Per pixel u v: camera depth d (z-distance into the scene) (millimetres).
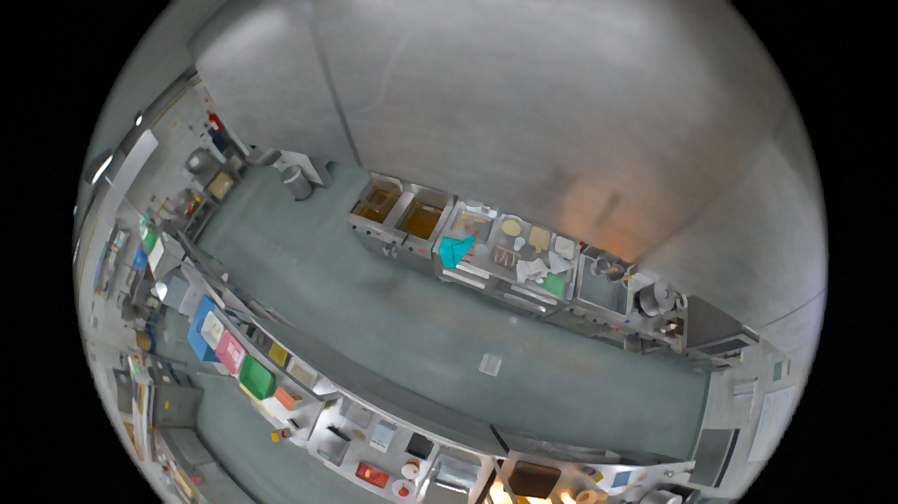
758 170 147
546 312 2036
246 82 451
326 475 1572
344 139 594
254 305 1868
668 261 465
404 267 2650
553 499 957
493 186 551
